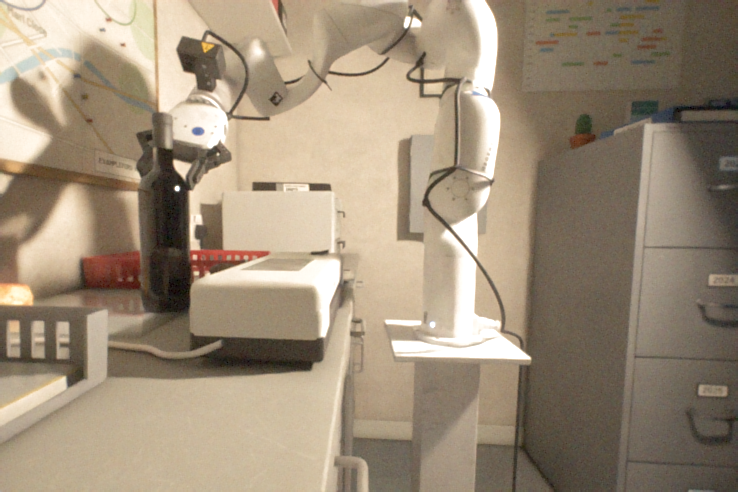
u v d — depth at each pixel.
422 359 0.598
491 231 1.663
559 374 1.418
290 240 1.255
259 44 0.637
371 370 1.763
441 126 0.570
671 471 1.077
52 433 0.242
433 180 0.581
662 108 1.561
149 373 0.340
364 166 1.684
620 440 1.082
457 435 0.666
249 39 0.638
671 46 1.535
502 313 0.624
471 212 0.573
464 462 0.669
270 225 1.256
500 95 1.610
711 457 1.064
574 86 1.578
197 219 1.232
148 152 0.563
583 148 1.283
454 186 0.565
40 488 0.192
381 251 1.711
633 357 1.058
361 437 1.783
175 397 0.294
